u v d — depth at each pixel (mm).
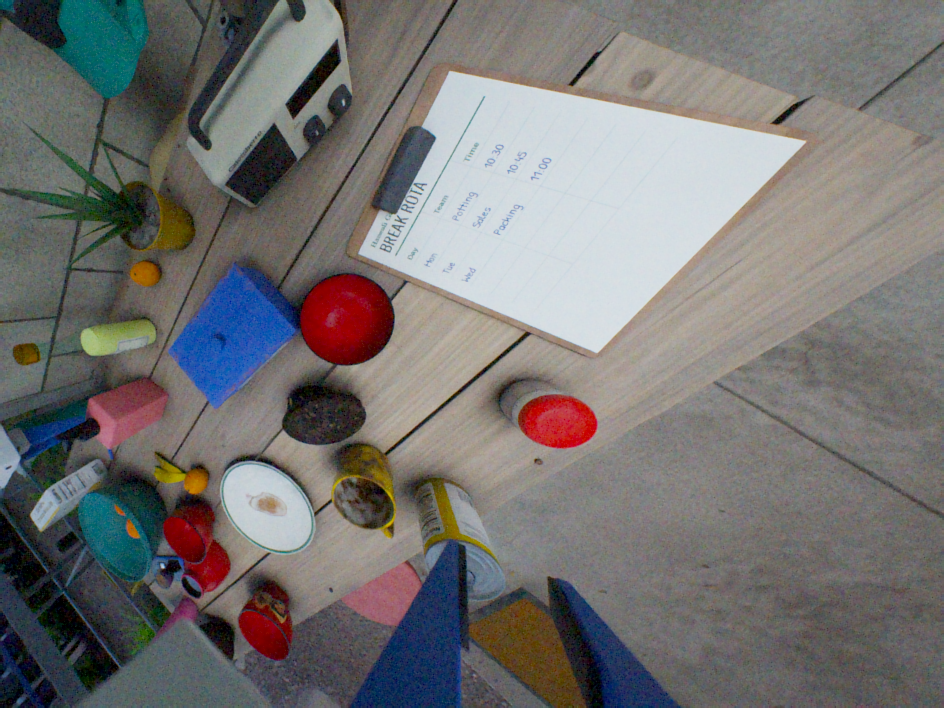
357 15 301
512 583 1055
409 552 414
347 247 353
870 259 206
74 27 358
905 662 702
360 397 394
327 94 278
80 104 596
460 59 274
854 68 561
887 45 542
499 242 289
